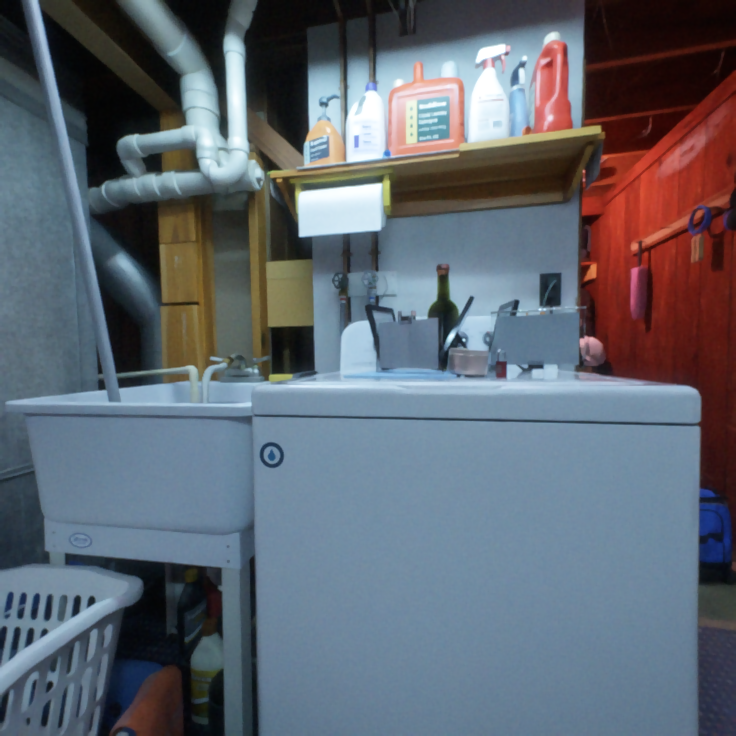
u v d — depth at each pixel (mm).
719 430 1751
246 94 1561
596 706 541
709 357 1809
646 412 511
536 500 543
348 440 594
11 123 1267
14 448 1262
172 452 760
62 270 1423
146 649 1215
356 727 613
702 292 1855
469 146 1070
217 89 1440
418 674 589
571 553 538
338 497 602
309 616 621
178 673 793
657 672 524
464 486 562
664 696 524
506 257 1300
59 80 1426
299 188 1237
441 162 1142
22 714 583
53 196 1395
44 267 1359
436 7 1308
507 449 548
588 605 537
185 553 794
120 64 1308
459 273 1332
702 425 1859
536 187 1254
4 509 1235
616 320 2718
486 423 552
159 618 1354
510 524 552
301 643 626
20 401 824
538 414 537
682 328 2002
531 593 551
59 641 604
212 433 737
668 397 505
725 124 1723
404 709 596
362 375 730
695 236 1827
